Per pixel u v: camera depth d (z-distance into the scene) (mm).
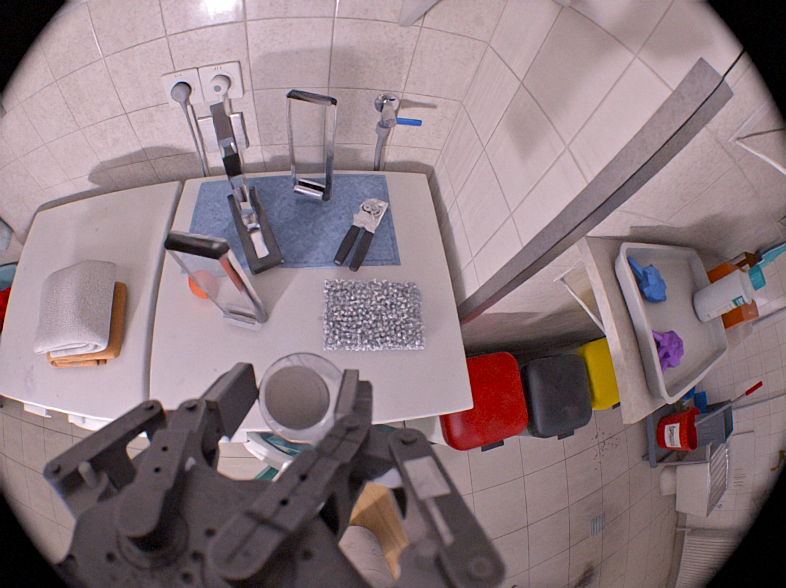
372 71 466
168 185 570
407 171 747
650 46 139
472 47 421
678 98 136
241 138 549
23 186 383
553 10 238
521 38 319
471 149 532
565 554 1078
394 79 487
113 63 281
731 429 846
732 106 100
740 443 861
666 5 95
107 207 517
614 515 1194
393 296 548
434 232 640
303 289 538
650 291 288
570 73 256
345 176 652
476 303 560
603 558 1064
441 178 690
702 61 94
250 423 433
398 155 689
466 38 403
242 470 1060
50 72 202
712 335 327
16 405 753
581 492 1243
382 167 723
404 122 515
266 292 523
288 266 545
